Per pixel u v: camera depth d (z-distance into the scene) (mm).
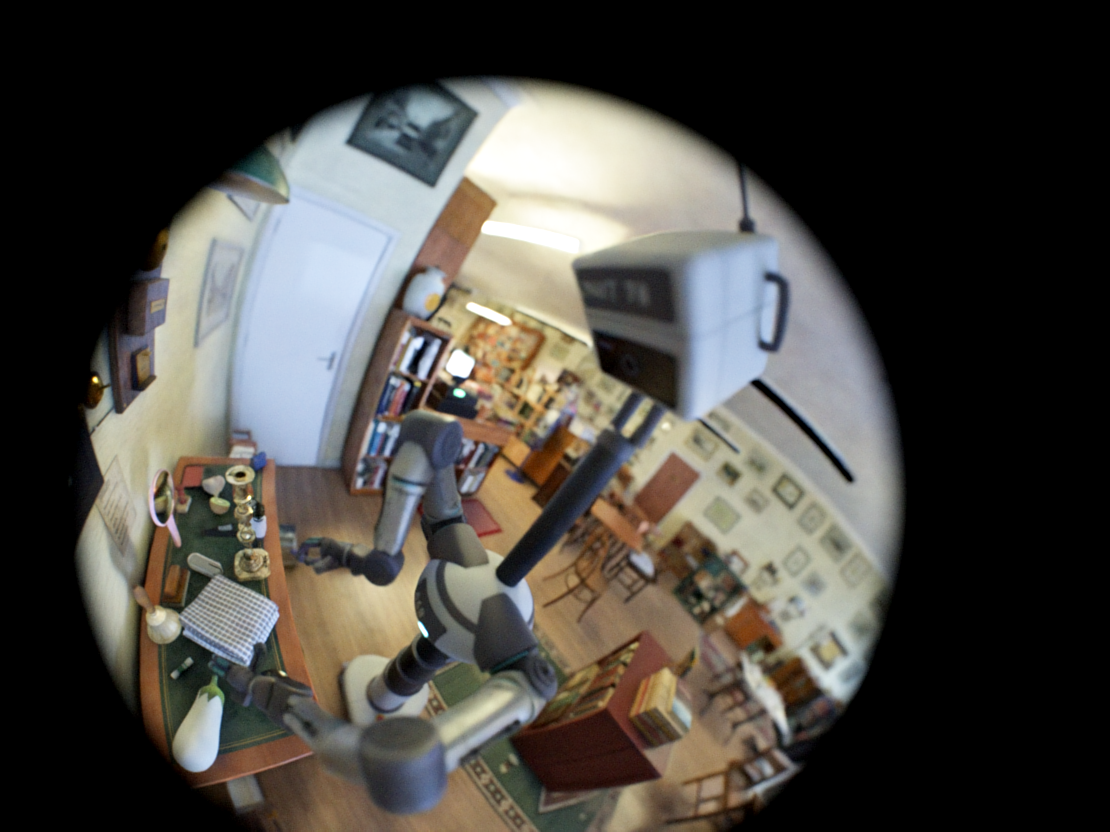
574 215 1937
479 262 5322
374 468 2091
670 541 4979
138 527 306
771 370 1984
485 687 314
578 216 1921
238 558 481
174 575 322
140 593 206
